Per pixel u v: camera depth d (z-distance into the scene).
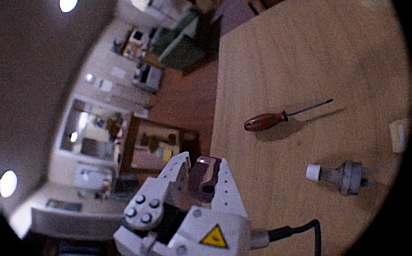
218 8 2.208
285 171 0.138
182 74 2.479
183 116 1.927
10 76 0.629
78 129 4.715
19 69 0.753
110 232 1.111
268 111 0.196
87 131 6.529
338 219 0.053
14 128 0.779
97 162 2.413
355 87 0.091
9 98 0.663
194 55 1.787
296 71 0.172
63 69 1.958
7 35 0.442
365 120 0.072
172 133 1.445
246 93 0.247
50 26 1.061
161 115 2.657
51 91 1.702
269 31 0.239
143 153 2.855
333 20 0.123
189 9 1.756
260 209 0.138
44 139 1.673
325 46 0.135
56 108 2.055
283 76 0.190
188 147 1.571
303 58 0.165
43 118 1.566
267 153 0.171
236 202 0.057
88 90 2.641
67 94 2.291
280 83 0.192
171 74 2.999
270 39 0.232
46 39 1.094
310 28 0.160
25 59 0.813
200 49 1.672
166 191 0.064
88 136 6.501
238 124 0.238
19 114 0.876
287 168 0.138
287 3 0.209
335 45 0.121
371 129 0.063
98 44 2.941
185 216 0.050
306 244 0.063
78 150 4.362
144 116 3.449
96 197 1.544
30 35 0.763
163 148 1.622
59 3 1.001
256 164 0.179
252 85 0.241
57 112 2.069
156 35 1.963
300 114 0.150
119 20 3.425
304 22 0.171
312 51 0.153
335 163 0.089
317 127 0.124
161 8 2.930
